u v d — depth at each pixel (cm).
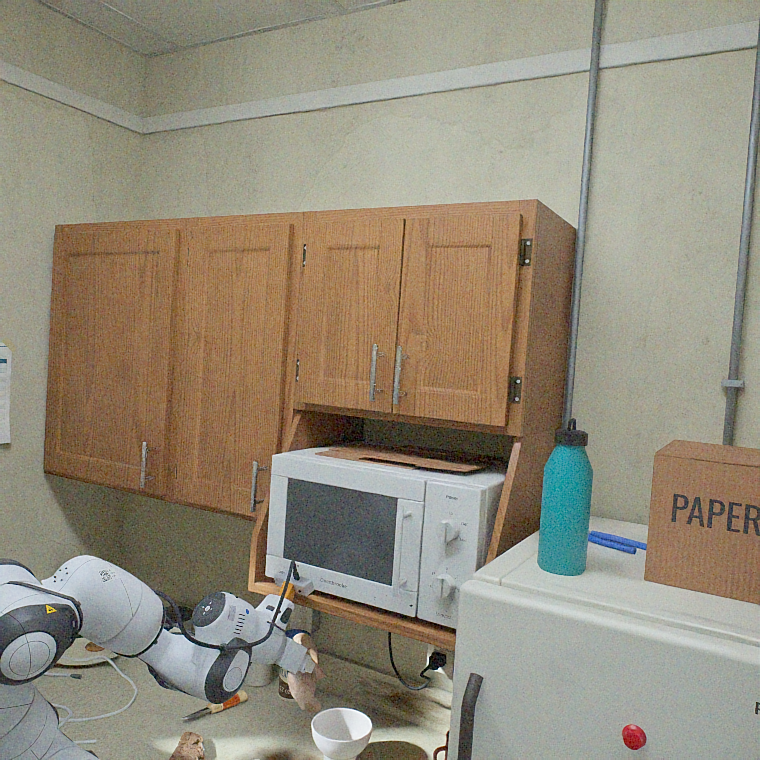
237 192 203.6
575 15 154.2
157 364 175.3
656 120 145.8
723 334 139.6
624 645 87.2
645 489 147.2
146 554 223.3
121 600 102.4
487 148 164.6
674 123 144.1
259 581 147.8
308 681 139.3
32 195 192.4
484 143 165.0
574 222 154.5
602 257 151.4
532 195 159.2
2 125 183.6
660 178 145.5
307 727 167.8
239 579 203.8
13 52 184.6
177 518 216.3
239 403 161.9
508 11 161.9
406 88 174.1
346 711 162.0
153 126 219.3
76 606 96.5
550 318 141.5
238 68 203.2
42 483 202.0
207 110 207.8
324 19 187.9
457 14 168.4
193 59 212.2
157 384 175.3
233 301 162.7
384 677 176.9
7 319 188.9
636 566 112.1
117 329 182.9
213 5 185.0
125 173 218.9
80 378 190.4
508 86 162.0
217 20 193.5
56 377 195.5
